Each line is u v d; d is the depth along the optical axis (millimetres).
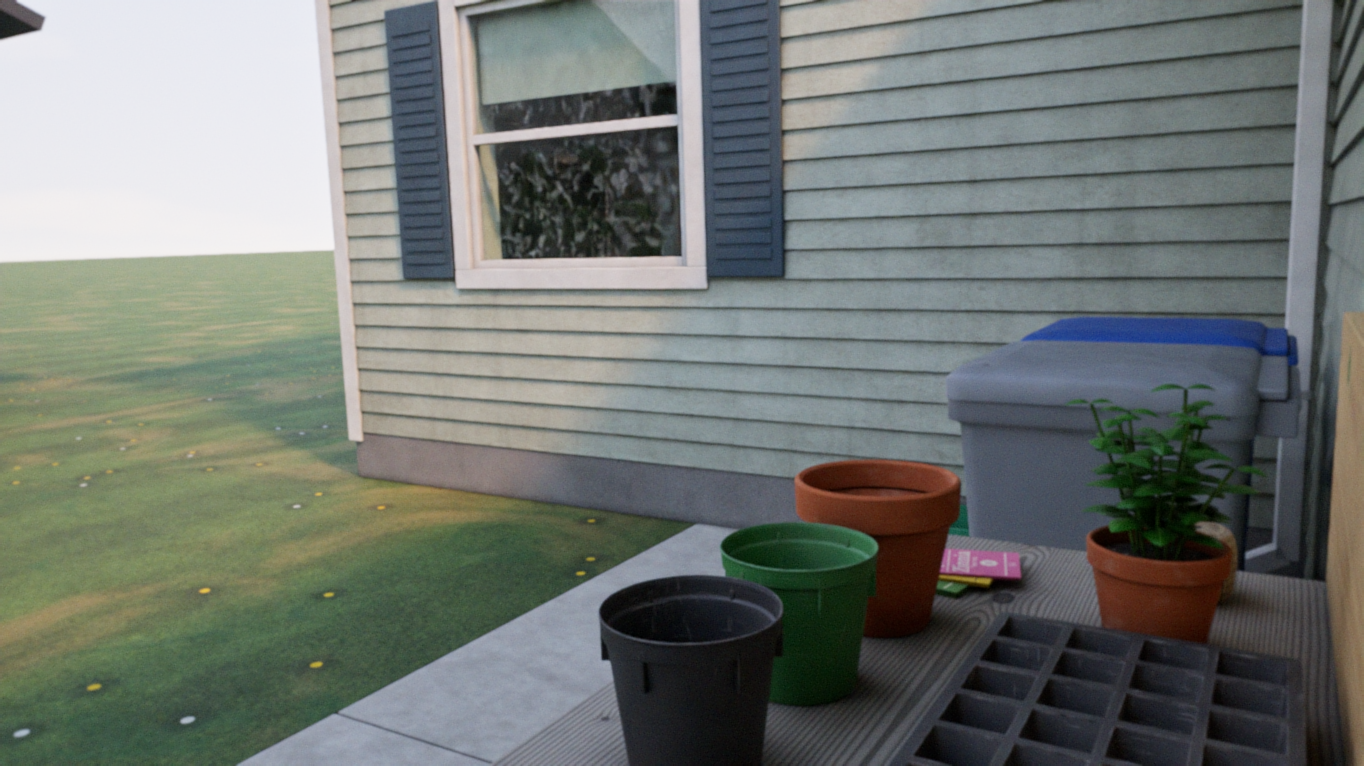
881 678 848
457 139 4694
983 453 1983
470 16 4635
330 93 5081
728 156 3975
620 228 6710
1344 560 804
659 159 6898
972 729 657
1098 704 712
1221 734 672
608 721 788
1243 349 2121
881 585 912
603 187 6521
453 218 4776
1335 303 2212
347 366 5303
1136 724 699
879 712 789
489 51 4659
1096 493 1887
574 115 6221
